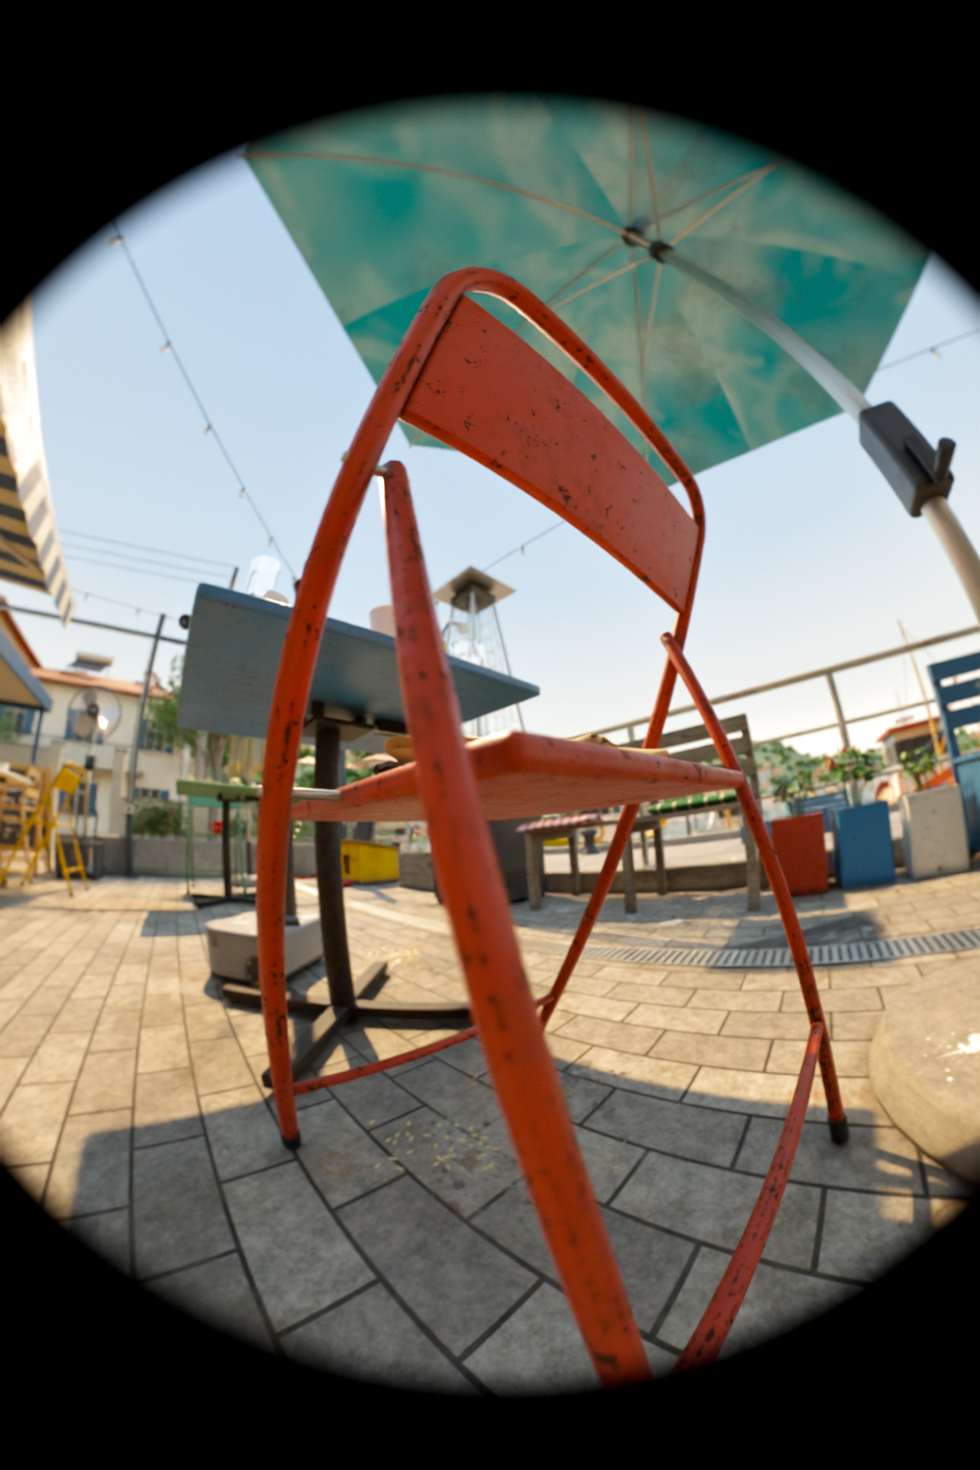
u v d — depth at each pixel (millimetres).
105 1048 343
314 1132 315
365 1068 327
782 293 673
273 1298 90
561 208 559
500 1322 98
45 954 588
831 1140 198
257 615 447
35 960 531
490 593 2770
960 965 300
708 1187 203
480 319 183
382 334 904
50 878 1694
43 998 394
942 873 823
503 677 787
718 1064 415
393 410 178
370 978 863
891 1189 111
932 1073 169
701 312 872
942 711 997
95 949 751
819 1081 295
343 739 915
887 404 267
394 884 3353
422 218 537
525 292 187
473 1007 88
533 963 1072
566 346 237
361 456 178
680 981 768
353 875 3313
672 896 1784
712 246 604
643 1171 248
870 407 287
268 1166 237
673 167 364
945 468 213
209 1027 529
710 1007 604
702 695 417
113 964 690
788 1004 518
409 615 137
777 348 902
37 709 3600
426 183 431
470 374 198
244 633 482
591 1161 278
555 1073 81
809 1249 99
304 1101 377
